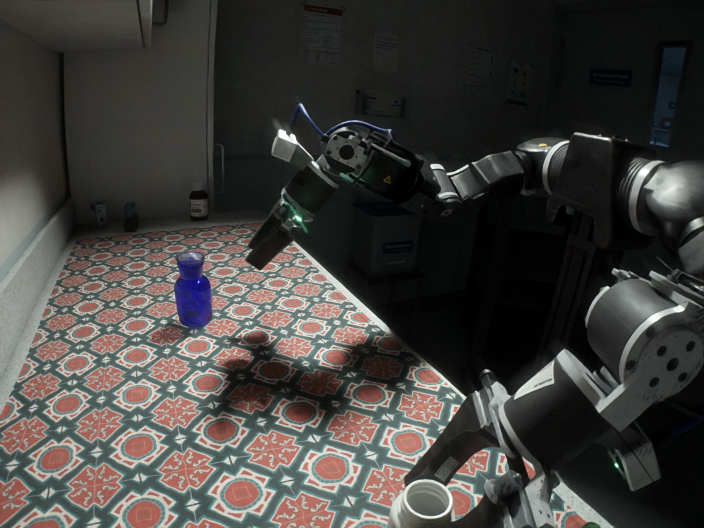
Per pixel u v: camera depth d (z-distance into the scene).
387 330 0.639
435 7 1.934
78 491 0.298
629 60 1.879
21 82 0.613
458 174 0.686
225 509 0.314
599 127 2.159
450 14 1.986
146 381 0.467
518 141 2.536
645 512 1.150
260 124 1.783
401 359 0.562
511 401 0.229
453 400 0.481
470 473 0.371
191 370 0.500
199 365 0.512
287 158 0.477
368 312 0.692
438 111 2.179
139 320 0.603
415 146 2.194
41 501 0.279
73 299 0.642
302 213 0.510
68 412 0.391
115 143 1.047
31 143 0.694
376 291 2.433
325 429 0.424
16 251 0.594
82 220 1.074
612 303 0.204
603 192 0.493
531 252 1.833
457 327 2.479
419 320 2.540
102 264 0.799
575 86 2.254
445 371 2.035
